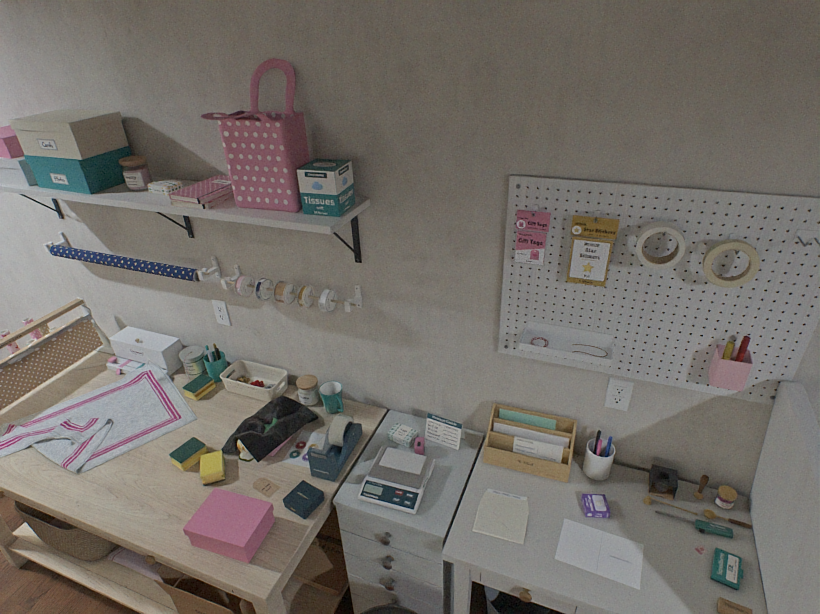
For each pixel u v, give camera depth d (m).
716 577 1.319
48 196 1.729
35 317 2.639
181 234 1.927
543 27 1.153
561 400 1.648
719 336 1.328
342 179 1.396
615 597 1.302
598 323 1.439
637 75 1.131
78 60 1.699
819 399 1.335
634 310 1.380
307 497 1.571
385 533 1.582
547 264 1.409
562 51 1.162
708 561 1.375
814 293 1.194
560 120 1.236
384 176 1.488
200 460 1.708
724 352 1.300
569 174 1.290
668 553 1.398
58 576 2.215
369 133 1.439
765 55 1.032
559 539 1.446
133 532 1.530
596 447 1.577
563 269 1.398
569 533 1.461
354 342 1.867
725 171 1.159
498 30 1.190
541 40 1.167
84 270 2.274
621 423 1.605
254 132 1.368
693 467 1.586
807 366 1.305
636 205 1.245
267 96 1.501
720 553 1.374
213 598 1.944
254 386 1.979
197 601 1.721
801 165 1.101
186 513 1.581
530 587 1.348
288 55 1.414
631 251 1.305
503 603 2.007
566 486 1.601
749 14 1.011
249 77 1.493
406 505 1.551
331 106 1.441
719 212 1.185
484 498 1.574
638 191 1.228
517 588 1.424
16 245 2.377
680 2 1.041
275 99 1.496
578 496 1.568
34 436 1.870
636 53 1.112
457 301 1.609
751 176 1.145
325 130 1.485
